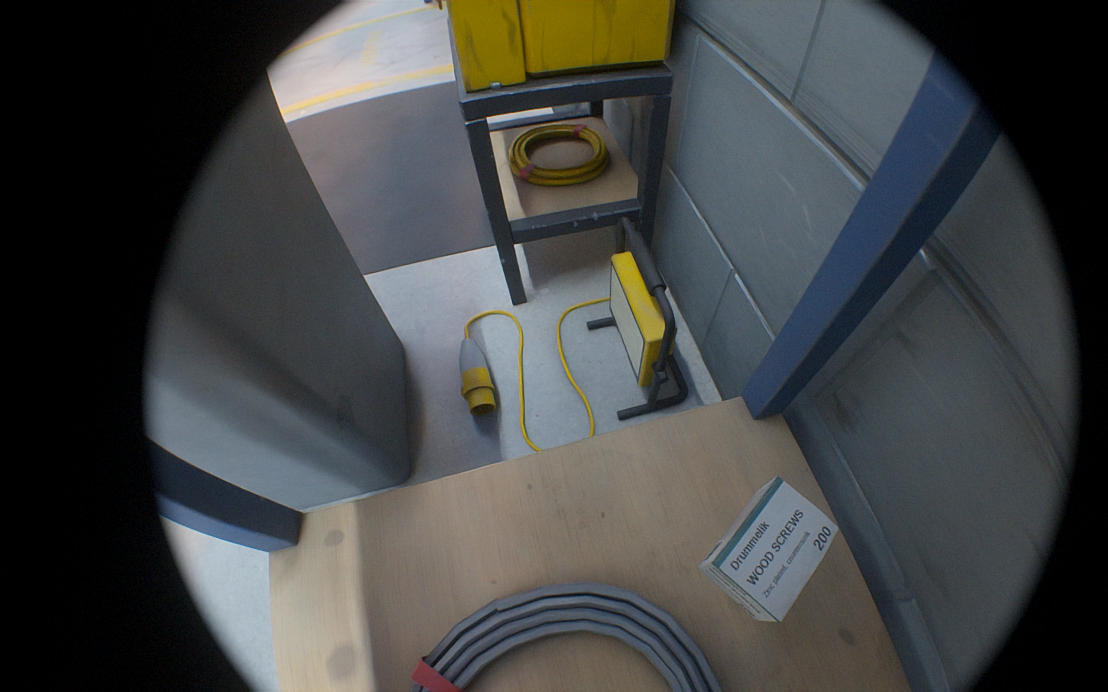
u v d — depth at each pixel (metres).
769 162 0.436
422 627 0.361
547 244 0.905
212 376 0.295
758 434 0.465
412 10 1.760
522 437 0.684
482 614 0.361
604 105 0.939
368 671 0.339
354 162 1.051
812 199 0.390
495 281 0.849
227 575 0.552
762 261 0.504
